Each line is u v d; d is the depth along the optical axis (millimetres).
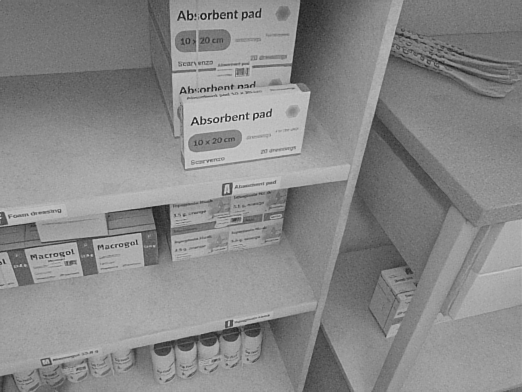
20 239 1022
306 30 960
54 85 988
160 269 1128
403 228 1055
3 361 932
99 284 1083
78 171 795
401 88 1006
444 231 850
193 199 804
